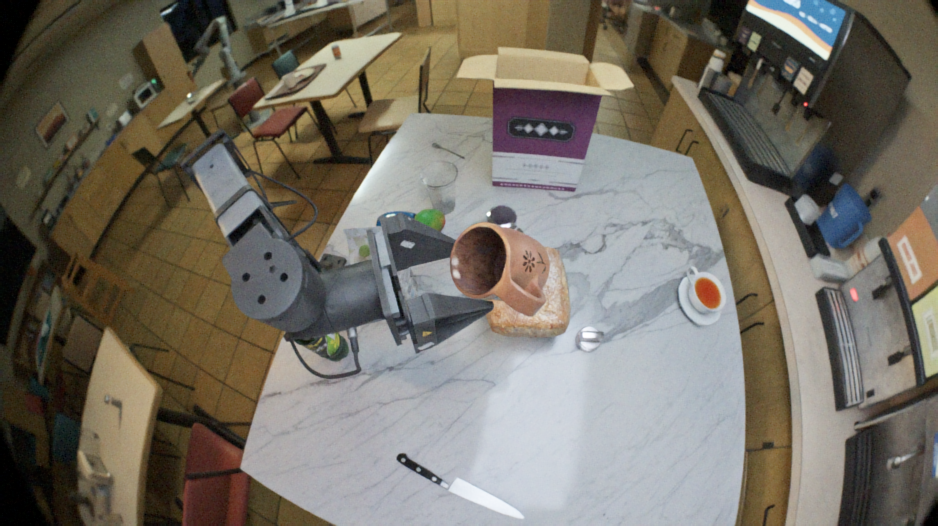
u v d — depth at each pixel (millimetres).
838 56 294
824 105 438
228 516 560
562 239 740
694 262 697
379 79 3086
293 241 500
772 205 738
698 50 2202
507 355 588
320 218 1890
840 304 477
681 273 680
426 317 238
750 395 619
